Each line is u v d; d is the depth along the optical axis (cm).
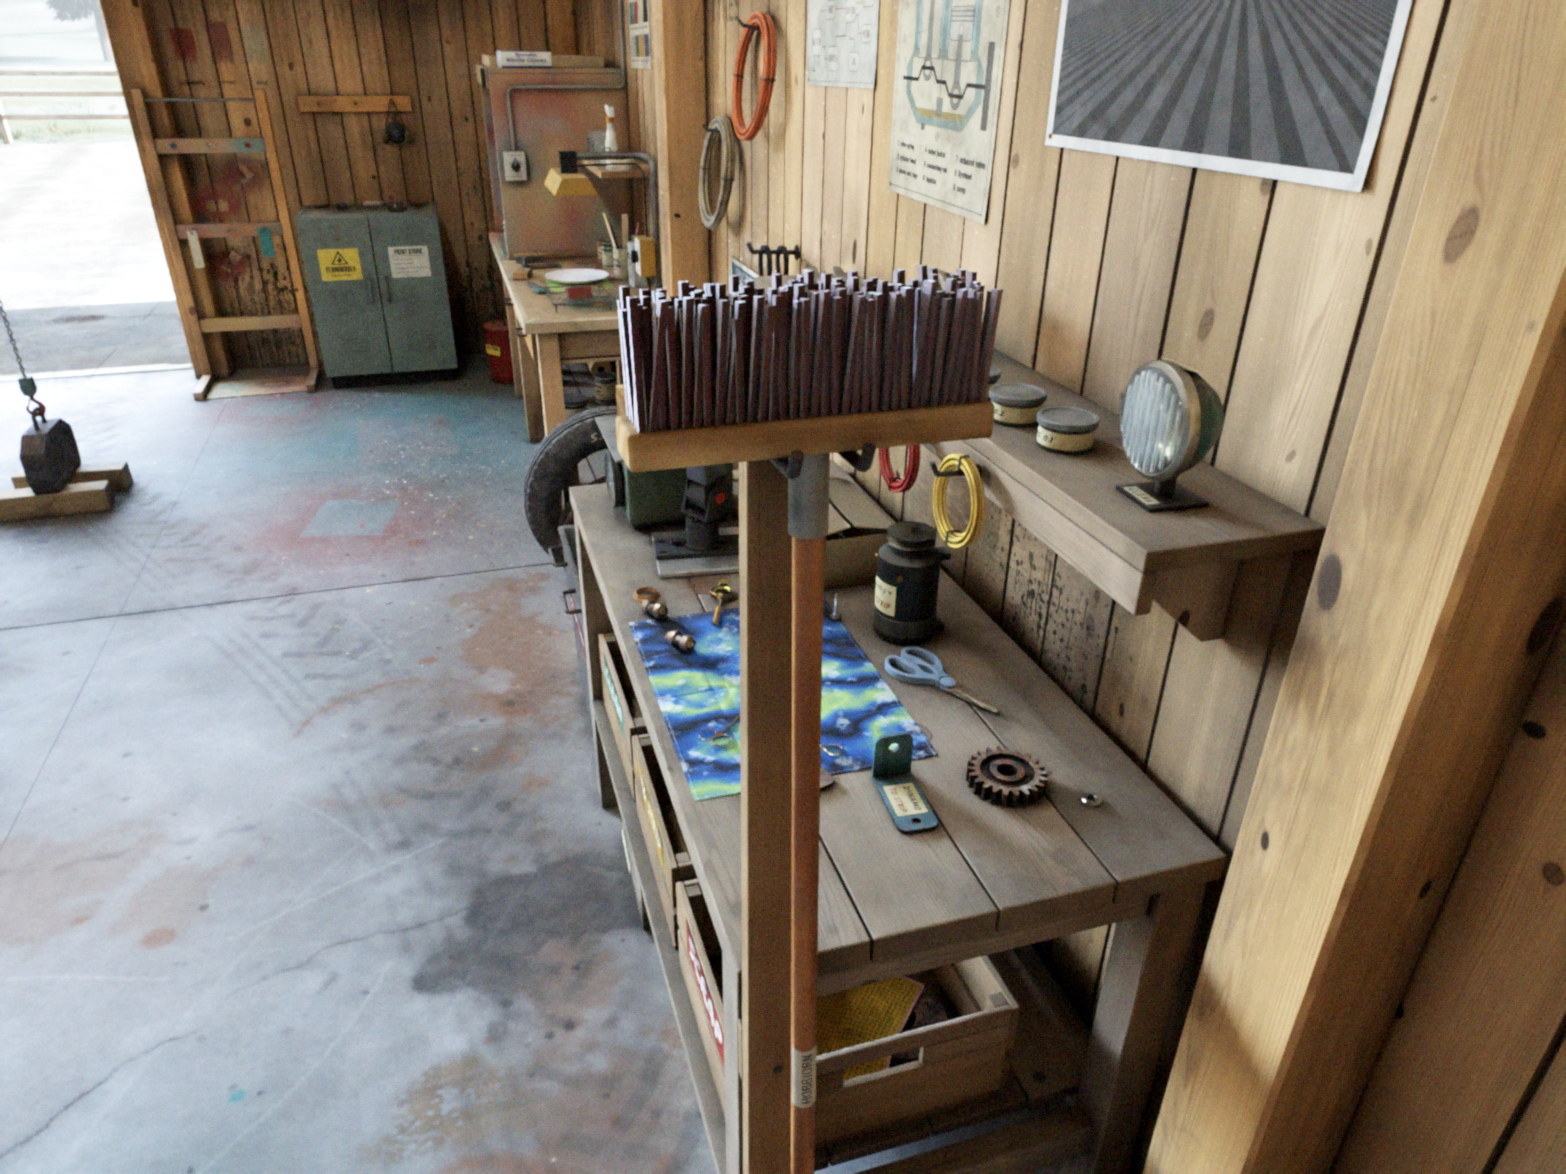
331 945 225.5
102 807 264.6
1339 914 97.7
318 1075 197.3
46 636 338.8
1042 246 155.9
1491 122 73.6
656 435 71.0
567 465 341.8
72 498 421.3
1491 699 89.0
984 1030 149.1
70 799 267.2
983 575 188.3
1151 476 112.8
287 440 505.0
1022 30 153.6
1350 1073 112.4
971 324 74.3
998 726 153.7
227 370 593.7
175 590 367.9
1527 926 94.3
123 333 678.3
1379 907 98.8
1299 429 112.5
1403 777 90.3
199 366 588.4
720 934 119.7
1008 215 164.0
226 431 515.2
